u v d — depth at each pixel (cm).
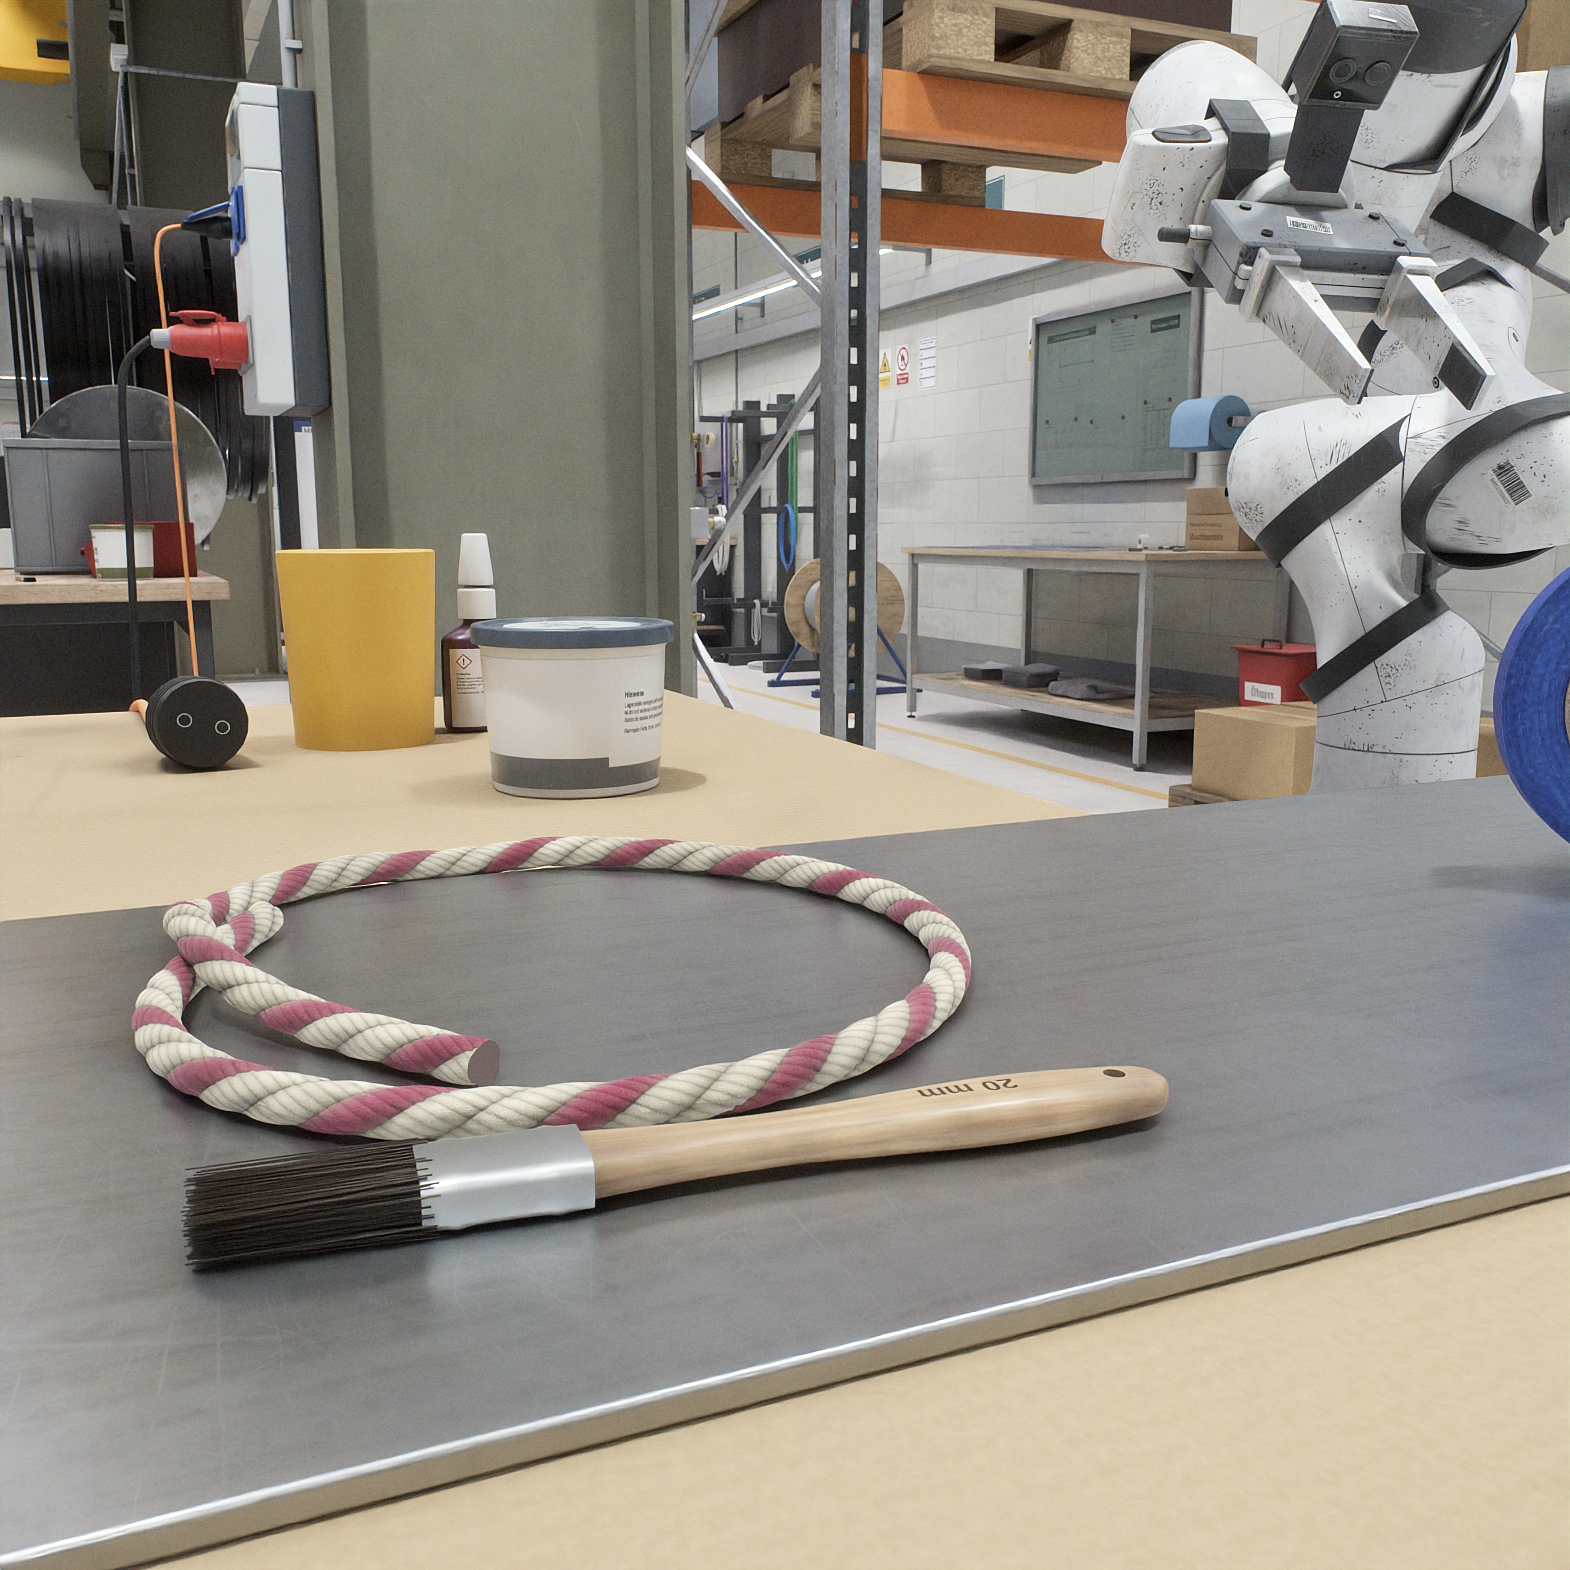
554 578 295.1
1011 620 825.1
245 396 275.9
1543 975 40.7
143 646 440.8
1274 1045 35.3
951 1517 19.5
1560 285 454.4
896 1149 28.6
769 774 77.3
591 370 291.5
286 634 85.9
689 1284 24.3
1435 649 103.1
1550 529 99.9
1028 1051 34.9
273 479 963.7
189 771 78.7
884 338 932.0
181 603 321.9
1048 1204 27.1
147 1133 30.3
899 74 293.2
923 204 412.6
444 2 270.0
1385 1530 19.2
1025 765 626.0
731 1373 21.7
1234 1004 38.3
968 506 857.0
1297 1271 25.8
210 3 914.6
